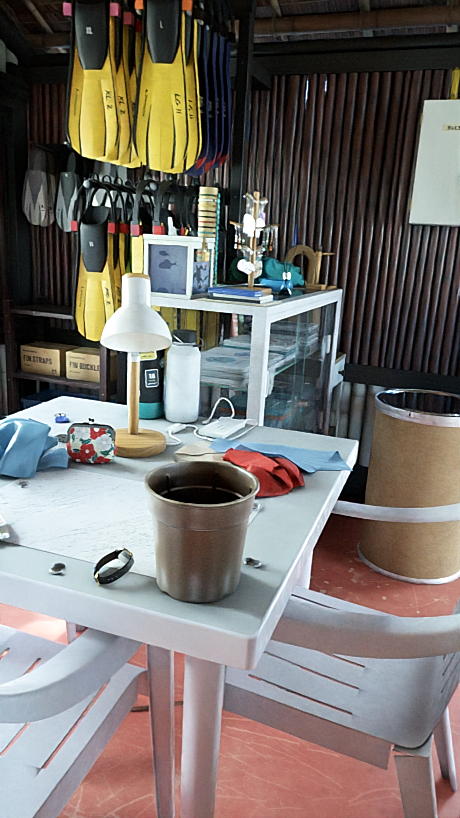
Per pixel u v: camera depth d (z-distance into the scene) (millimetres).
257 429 1668
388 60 2592
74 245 3353
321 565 2429
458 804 1412
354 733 1063
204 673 923
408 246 2745
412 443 2220
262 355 1711
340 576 2356
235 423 1654
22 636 1228
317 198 2848
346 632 950
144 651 1869
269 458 1344
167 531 832
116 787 1406
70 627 1833
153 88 2143
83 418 1677
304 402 2201
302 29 2727
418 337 2817
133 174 3137
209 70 2348
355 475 3072
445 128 2412
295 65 2727
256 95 2824
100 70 2196
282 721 1109
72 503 1149
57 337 3520
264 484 1262
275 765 1489
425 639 909
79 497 1177
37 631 1933
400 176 2690
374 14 2604
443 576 2346
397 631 929
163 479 919
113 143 2255
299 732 1102
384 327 2861
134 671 1147
